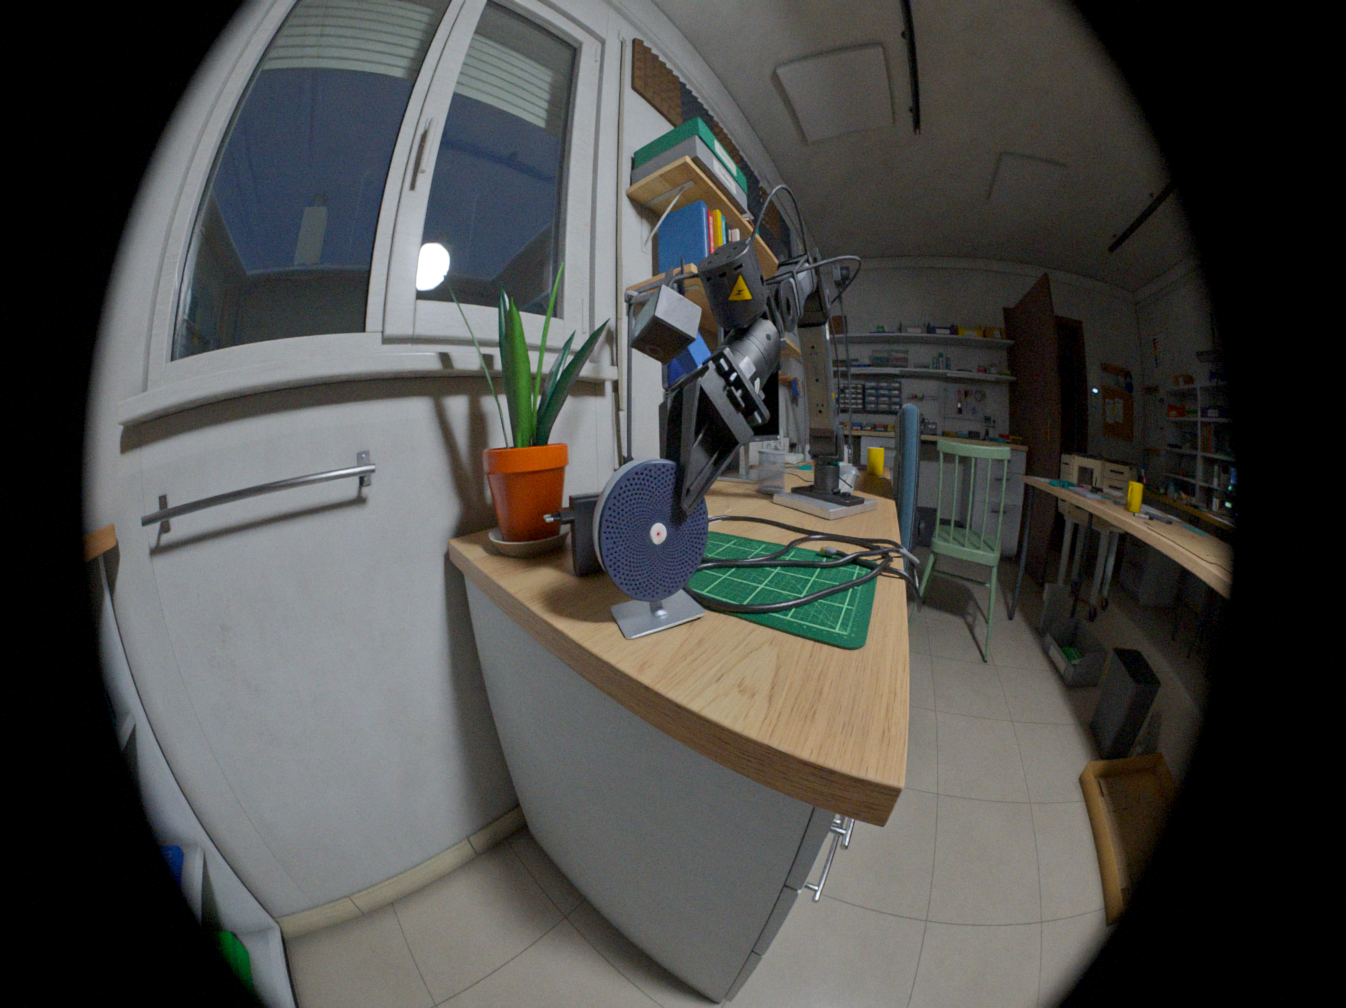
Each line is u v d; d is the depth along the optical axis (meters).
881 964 0.244
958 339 2.210
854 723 0.165
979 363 2.221
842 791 0.136
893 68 0.719
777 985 0.292
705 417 0.307
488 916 0.416
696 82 1.078
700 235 0.847
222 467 0.191
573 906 0.495
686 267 0.767
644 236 0.943
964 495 2.427
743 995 0.287
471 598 0.545
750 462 1.703
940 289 2.369
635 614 0.315
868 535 0.509
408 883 0.386
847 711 0.176
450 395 0.554
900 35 0.517
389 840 0.387
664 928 0.321
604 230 0.816
